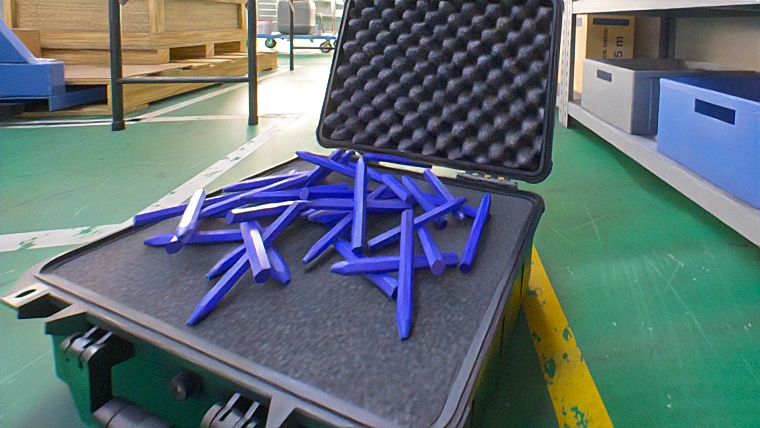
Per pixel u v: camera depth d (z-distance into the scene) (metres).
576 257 0.535
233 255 0.336
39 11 1.443
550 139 0.522
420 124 0.602
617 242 0.575
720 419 0.319
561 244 0.566
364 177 0.410
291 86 1.765
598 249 0.556
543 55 0.574
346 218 0.383
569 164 0.891
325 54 3.329
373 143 0.624
